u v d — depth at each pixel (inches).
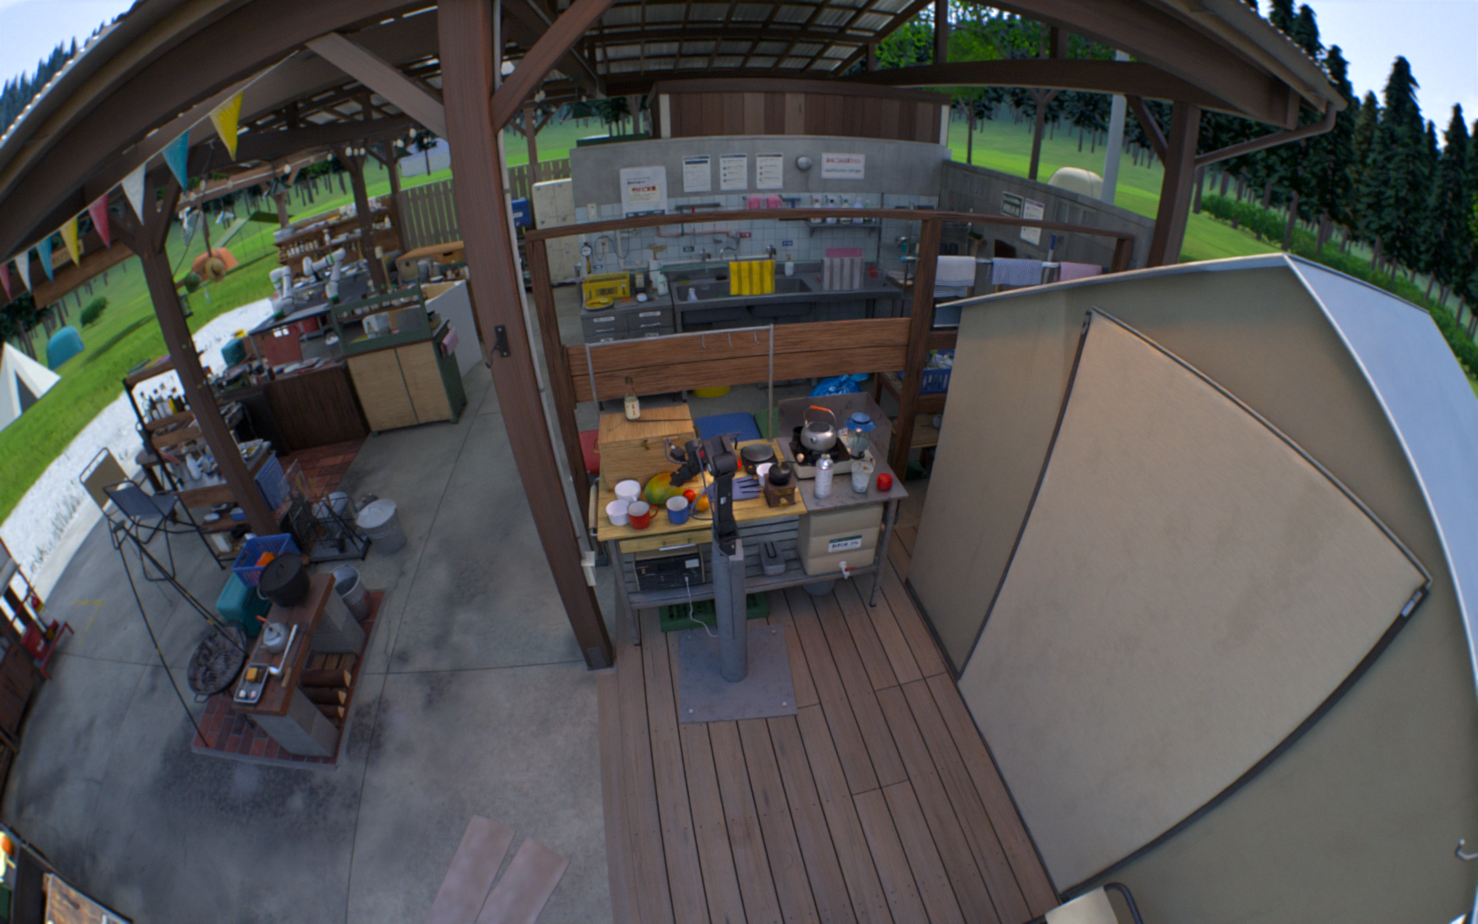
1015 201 132.05
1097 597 53.41
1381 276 743.74
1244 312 31.56
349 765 71.08
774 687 90.52
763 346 94.89
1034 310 59.97
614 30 187.62
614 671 93.72
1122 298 45.45
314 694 77.42
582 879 62.29
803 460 90.91
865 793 74.29
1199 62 48.65
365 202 177.67
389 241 255.79
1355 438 22.73
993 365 70.93
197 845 47.00
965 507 83.59
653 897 60.69
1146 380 43.61
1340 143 636.33
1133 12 44.47
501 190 49.34
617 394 94.33
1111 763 49.50
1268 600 30.81
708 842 68.19
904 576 112.14
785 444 100.23
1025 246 133.12
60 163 20.83
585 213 153.32
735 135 150.99
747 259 171.31
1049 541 61.87
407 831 63.77
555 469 70.20
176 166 33.64
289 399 143.89
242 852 50.40
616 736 82.61
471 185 46.88
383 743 76.15
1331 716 23.15
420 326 147.47
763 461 94.48
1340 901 15.54
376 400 153.60
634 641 97.25
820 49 225.05
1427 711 14.08
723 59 242.00
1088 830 51.83
